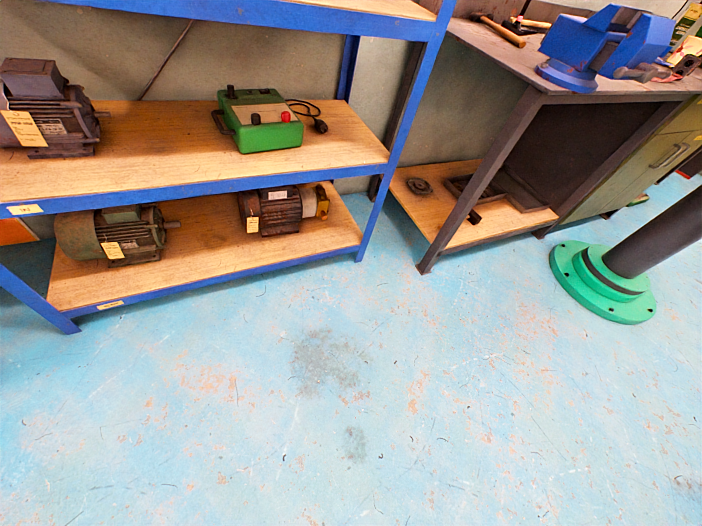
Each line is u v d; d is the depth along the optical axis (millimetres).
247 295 1192
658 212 2305
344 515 817
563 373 1234
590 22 710
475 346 1238
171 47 896
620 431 1122
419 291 1369
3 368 889
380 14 629
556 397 1159
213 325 1088
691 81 1165
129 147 787
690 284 1788
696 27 1885
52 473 767
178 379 953
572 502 943
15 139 659
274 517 788
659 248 1336
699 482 1059
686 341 1483
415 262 1481
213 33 911
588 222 2028
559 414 1118
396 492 872
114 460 802
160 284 1002
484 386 1133
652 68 668
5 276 731
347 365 1087
